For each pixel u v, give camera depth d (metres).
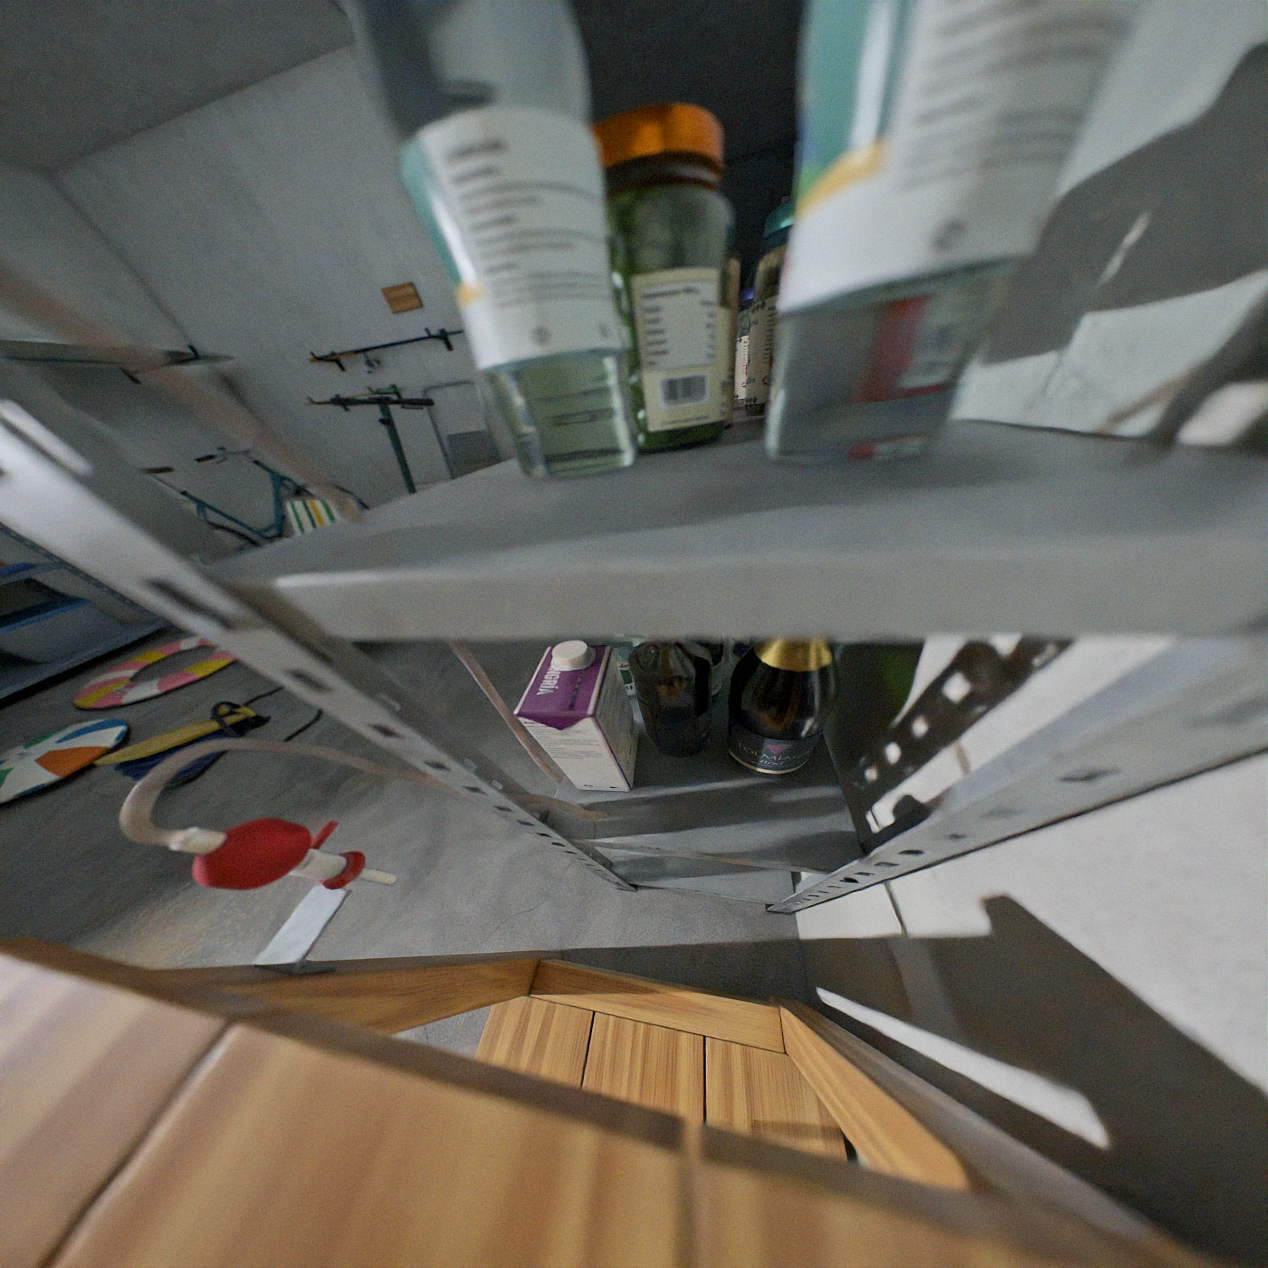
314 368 2.353
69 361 1.724
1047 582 0.066
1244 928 0.101
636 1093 0.404
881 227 0.085
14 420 1.723
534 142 0.099
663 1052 0.427
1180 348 0.113
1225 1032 0.104
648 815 0.355
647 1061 0.423
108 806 0.984
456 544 0.103
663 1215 0.076
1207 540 0.057
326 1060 0.101
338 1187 0.084
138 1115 0.096
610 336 0.139
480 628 0.100
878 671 0.312
